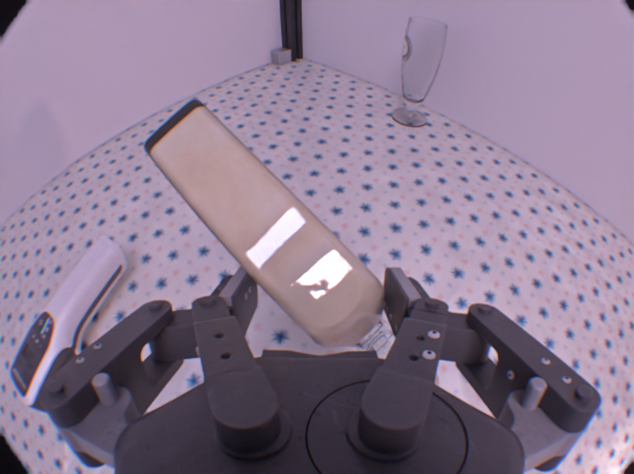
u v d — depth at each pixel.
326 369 0.067
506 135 0.463
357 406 0.055
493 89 0.429
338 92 0.579
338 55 0.623
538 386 0.054
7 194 0.349
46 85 0.321
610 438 0.179
